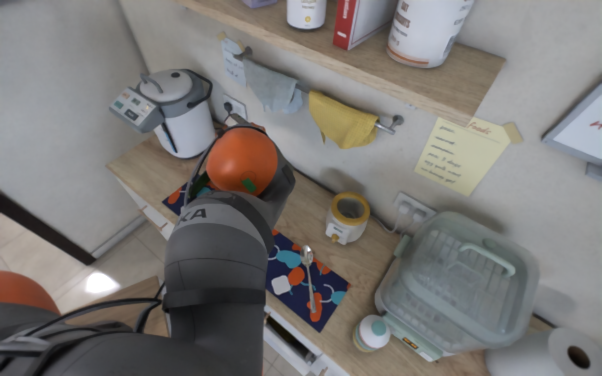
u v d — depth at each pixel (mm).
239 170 451
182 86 945
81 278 1675
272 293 833
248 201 378
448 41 422
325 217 998
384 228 975
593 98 435
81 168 1385
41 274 1681
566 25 412
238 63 930
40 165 1233
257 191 500
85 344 208
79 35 1107
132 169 1099
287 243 930
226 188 471
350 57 466
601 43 402
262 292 341
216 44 939
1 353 194
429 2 381
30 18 973
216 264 309
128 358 194
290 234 954
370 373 726
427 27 403
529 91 491
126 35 1242
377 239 954
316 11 487
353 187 981
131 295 799
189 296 302
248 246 336
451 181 710
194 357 226
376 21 493
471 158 637
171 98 924
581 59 425
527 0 420
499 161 603
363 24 466
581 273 655
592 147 478
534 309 823
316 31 516
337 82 733
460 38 503
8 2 902
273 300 825
